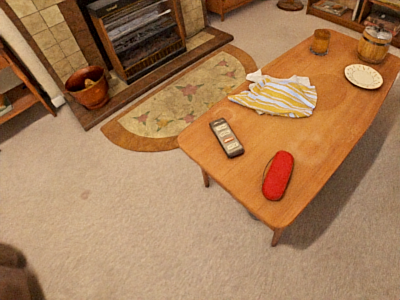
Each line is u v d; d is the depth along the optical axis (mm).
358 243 910
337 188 1087
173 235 987
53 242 965
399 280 803
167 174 1193
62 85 1429
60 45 1298
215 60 1805
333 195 1065
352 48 1112
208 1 2157
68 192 1136
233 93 933
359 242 913
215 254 928
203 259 916
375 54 972
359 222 969
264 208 627
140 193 1127
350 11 2152
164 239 976
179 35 1759
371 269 838
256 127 815
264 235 970
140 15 1562
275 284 837
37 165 1256
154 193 1125
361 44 1001
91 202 1098
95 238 979
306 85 938
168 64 1752
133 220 1036
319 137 771
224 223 1015
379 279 812
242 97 896
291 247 928
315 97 885
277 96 858
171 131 1366
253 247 939
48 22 1185
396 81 1571
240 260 907
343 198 1051
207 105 1489
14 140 1398
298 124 813
